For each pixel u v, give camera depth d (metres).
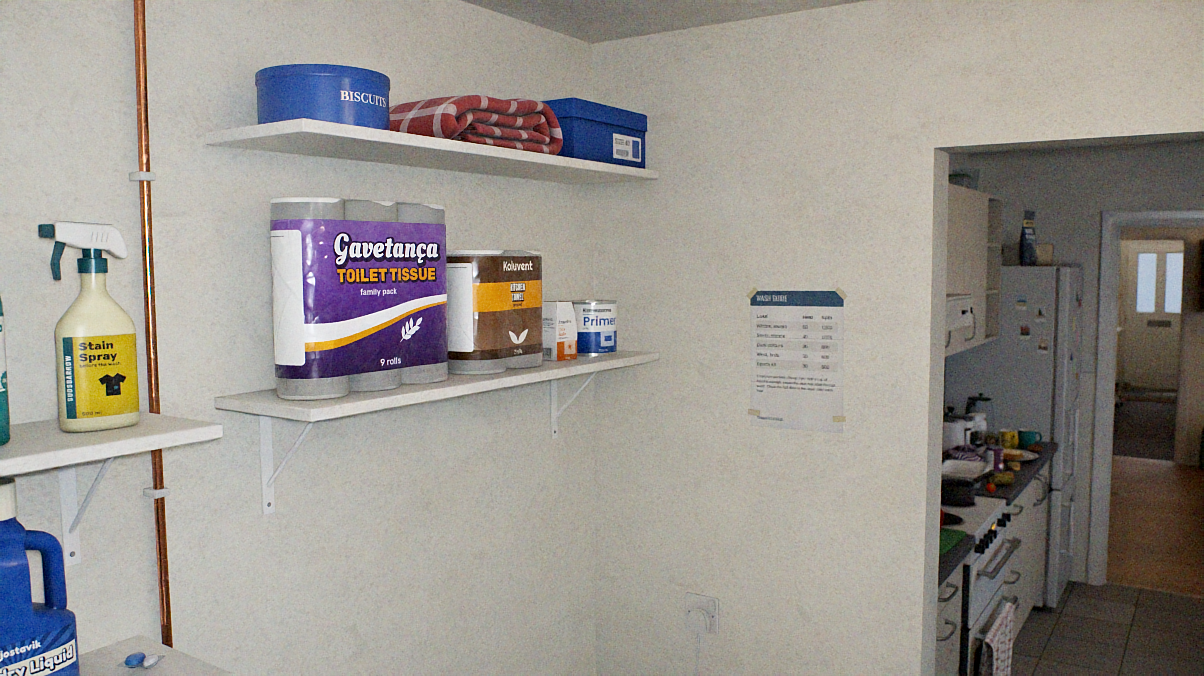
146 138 1.293
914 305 1.857
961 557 2.969
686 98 2.104
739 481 2.099
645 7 1.912
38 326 1.210
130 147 1.304
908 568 1.900
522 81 2.021
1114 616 4.764
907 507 1.893
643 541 2.253
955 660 3.147
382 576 1.740
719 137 2.066
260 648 1.519
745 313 2.062
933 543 1.939
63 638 1.087
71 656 1.099
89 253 1.131
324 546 1.623
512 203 2.011
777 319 2.020
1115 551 5.836
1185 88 1.572
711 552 2.152
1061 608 4.891
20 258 1.188
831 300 1.949
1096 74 1.646
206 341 1.418
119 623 1.317
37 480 1.216
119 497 1.312
